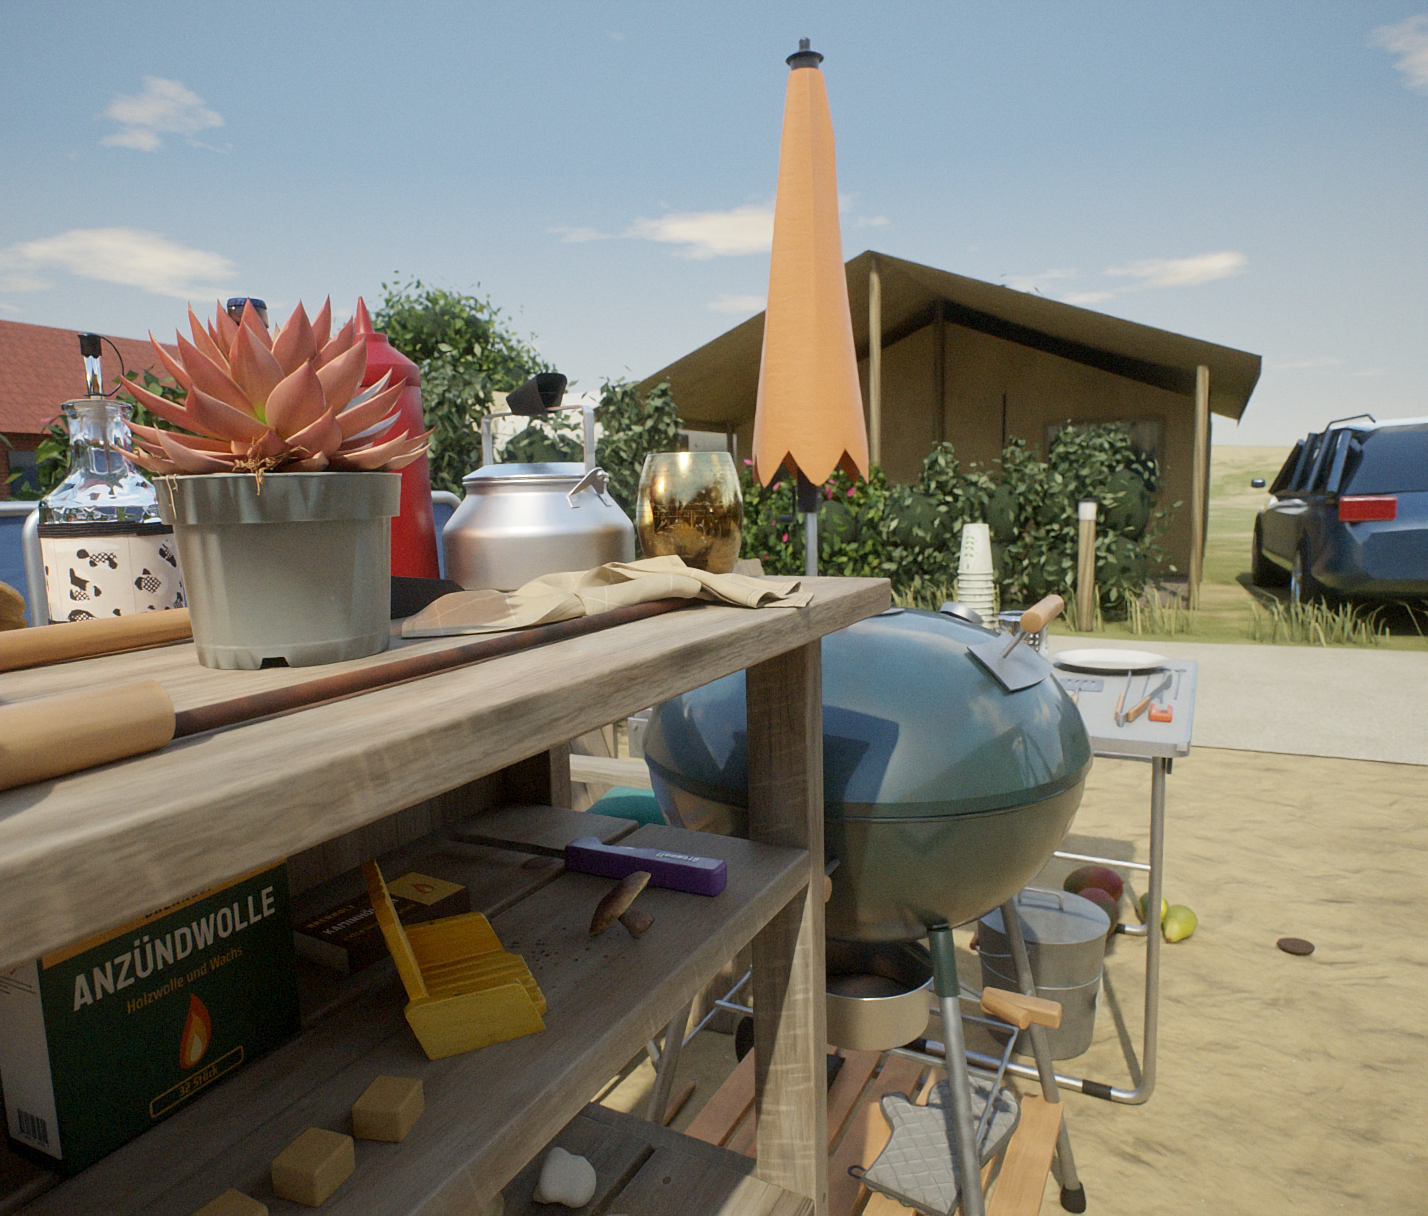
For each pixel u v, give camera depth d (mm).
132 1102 463
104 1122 450
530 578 761
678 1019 1218
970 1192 1040
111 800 261
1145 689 1927
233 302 678
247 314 451
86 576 538
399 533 756
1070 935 1786
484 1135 460
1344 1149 1572
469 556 772
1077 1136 1617
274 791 283
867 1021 1207
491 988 532
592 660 459
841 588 751
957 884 1016
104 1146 451
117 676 451
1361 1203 1459
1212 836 2950
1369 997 2022
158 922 472
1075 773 1059
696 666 515
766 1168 879
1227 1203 1462
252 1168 441
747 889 735
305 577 454
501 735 374
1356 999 2016
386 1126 455
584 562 774
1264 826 3025
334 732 330
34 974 425
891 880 1002
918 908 1033
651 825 881
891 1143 1302
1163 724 1657
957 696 1023
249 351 436
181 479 437
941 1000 1066
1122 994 2058
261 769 287
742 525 787
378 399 469
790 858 794
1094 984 1821
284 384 439
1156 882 1613
